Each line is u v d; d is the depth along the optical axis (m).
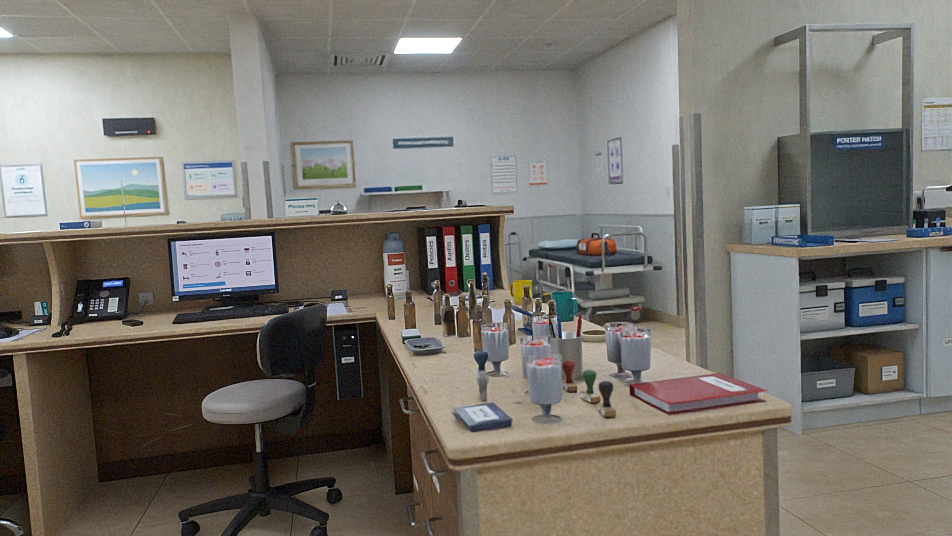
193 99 6.398
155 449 3.307
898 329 3.482
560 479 1.252
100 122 6.250
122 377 3.253
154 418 3.296
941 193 4.034
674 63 5.985
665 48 6.075
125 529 2.749
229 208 6.531
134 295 3.238
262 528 2.678
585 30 6.303
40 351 2.571
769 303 3.499
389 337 2.248
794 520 2.512
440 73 7.855
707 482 1.316
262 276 3.137
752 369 3.682
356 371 2.891
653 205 6.496
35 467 2.605
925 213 3.727
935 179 4.078
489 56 7.172
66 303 3.016
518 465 1.233
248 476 3.219
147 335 2.644
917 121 4.023
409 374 1.734
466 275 3.270
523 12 5.586
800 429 3.356
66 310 3.010
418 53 6.850
